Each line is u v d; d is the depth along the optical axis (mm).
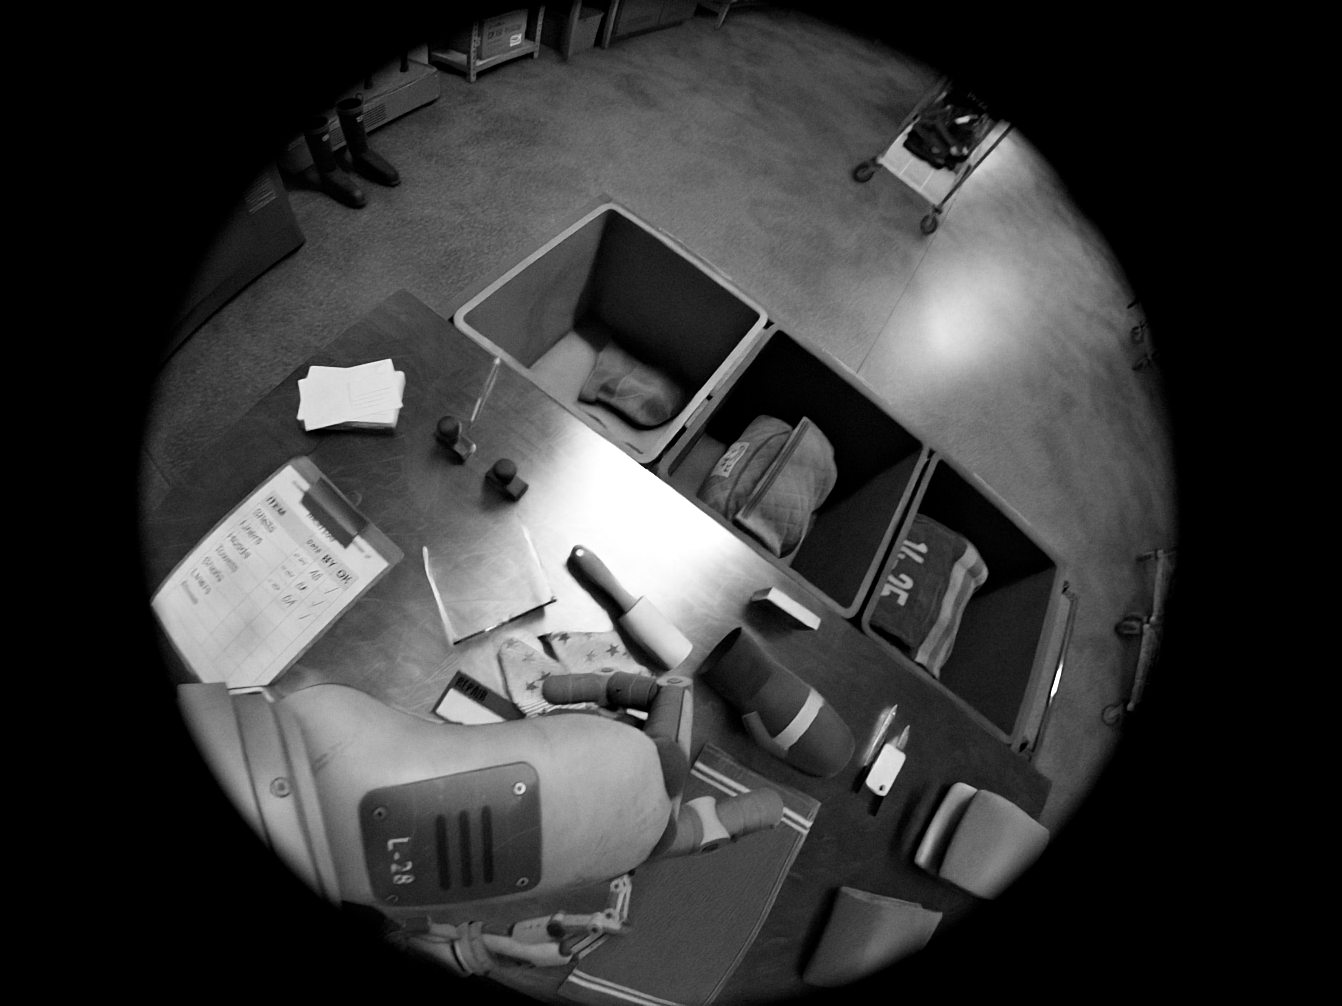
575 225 993
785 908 586
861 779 662
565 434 724
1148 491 2674
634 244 1091
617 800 113
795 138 2740
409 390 682
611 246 1135
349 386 640
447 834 91
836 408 1132
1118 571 2309
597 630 646
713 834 158
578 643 619
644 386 1280
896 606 1031
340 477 618
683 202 2249
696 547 722
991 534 1134
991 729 870
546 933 404
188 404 1366
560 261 1023
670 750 131
